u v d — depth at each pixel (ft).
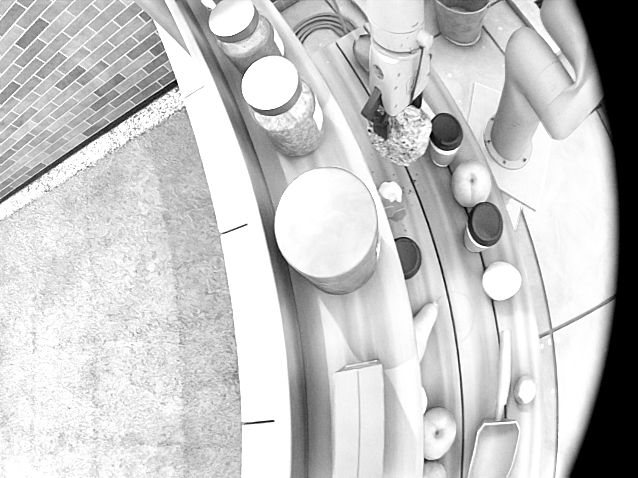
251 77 1.020
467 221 0.820
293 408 0.764
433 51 2.189
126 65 6.167
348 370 0.585
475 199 0.798
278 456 0.715
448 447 0.647
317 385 0.878
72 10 5.187
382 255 0.787
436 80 1.071
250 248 3.160
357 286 0.803
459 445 0.650
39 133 8.194
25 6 5.171
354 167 0.919
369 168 1.504
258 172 1.181
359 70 1.573
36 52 6.056
